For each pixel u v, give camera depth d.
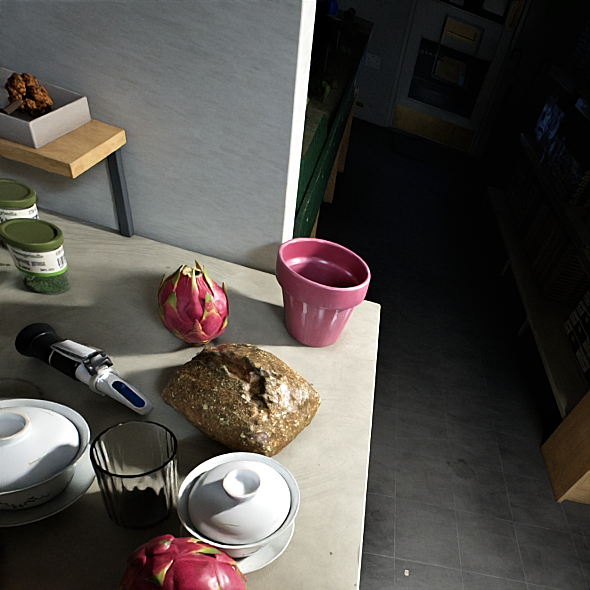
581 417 1.713
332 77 1.799
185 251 0.816
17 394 0.530
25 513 0.427
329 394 0.665
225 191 0.756
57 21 0.626
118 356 0.607
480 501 1.653
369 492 1.546
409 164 4.133
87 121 0.678
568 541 1.638
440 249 3.095
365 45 2.369
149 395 0.576
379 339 2.188
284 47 0.627
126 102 0.682
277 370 0.550
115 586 0.421
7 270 0.662
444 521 1.548
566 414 1.857
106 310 0.660
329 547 0.498
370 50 4.290
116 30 0.628
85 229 0.778
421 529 1.500
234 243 0.816
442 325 2.433
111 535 0.450
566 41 4.215
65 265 0.647
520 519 1.646
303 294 0.638
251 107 0.675
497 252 3.225
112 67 0.655
